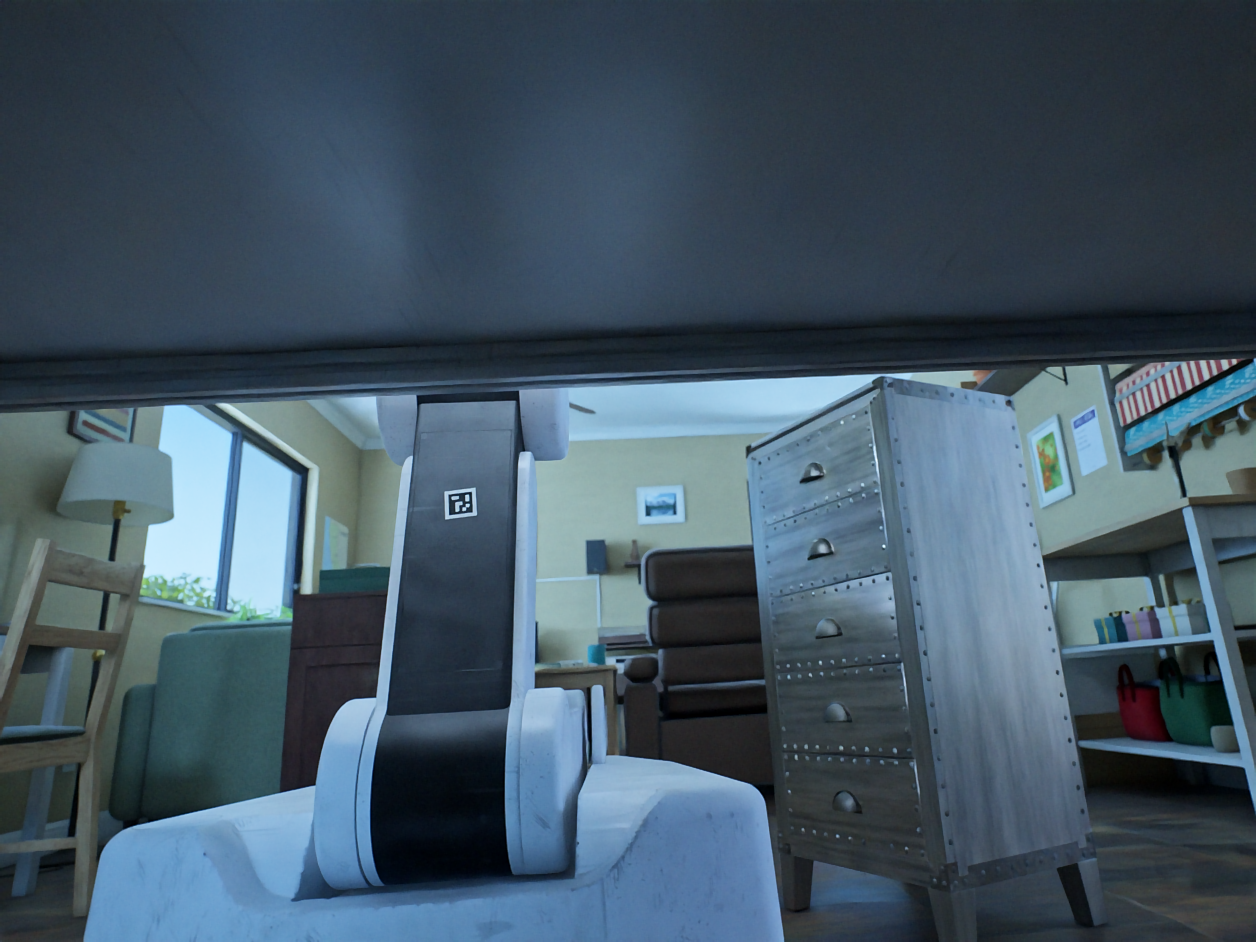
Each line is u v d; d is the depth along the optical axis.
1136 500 3.434
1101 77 0.398
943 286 0.605
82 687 3.367
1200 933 1.405
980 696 1.486
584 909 0.598
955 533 1.573
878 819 1.497
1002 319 0.668
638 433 7.174
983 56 0.380
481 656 0.728
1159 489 3.280
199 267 0.516
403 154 0.423
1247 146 0.460
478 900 0.587
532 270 0.546
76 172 0.421
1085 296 0.635
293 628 2.672
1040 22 0.362
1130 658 3.280
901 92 0.400
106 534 3.559
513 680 0.727
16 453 3.060
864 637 1.574
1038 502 4.271
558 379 0.653
